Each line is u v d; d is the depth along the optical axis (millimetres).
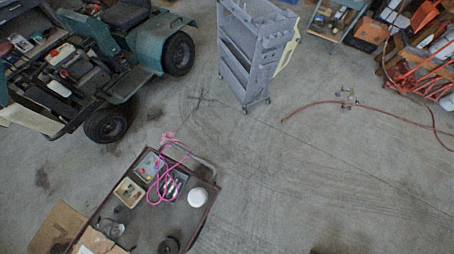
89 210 1228
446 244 1105
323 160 1492
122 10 1352
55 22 2241
